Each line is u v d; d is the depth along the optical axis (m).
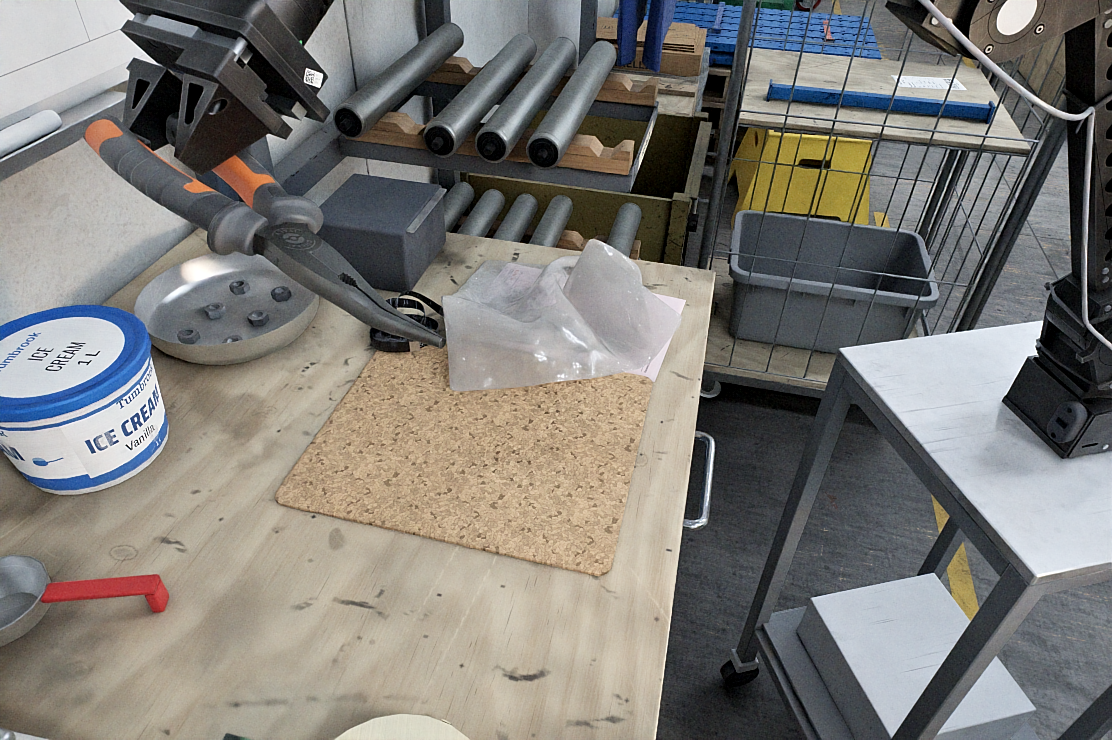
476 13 1.805
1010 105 3.968
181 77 0.441
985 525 0.738
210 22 0.375
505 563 0.544
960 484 0.769
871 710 1.094
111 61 0.700
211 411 0.659
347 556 0.545
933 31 0.498
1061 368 0.800
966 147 1.483
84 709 0.455
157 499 0.582
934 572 1.331
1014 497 0.758
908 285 1.992
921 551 1.702
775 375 1.896
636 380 0.704
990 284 1.645
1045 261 2.723
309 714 0.456
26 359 0.554
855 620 1.196
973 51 0.457
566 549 0.552
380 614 0.510
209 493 0.588
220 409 0.662
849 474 1.880
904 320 1.850
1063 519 0.738
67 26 0.649
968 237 2.847
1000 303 2.501
